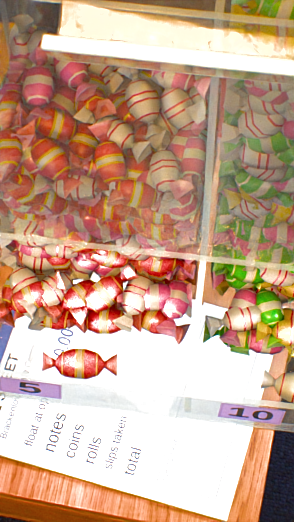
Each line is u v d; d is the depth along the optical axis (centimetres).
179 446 157.0
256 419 98.2
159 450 156.9
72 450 156.9
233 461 156.4
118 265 99.6
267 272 98.2
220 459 156.4
